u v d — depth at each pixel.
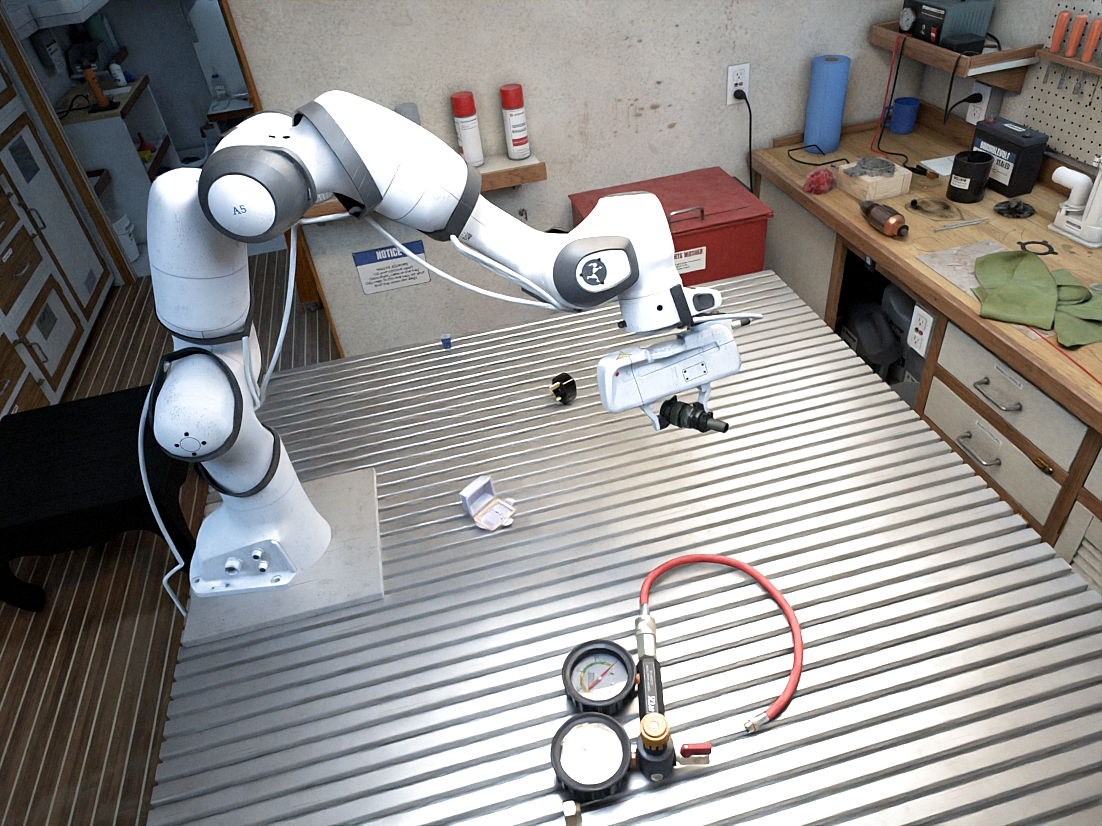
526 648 1.076
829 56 2.315
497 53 2.115
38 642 2.298
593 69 2.208
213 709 1.044
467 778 0.938
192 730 1.028
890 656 1.016
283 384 1.654
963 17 2.099
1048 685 0.965
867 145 2.437
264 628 1.144
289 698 1.047
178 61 5.284
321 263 2.343
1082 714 0.944
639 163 2.418
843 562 1.144
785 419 1.411
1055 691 0.963
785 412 1.427
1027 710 0.942
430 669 1.077
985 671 0.987
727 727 0.959
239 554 1.160
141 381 3.382
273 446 1.096
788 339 1.612
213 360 1.001
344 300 2.435
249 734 1.014
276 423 1.541
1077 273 1.734
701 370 1.037
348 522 1.279
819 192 2.184
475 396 1.553
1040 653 1.000
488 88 2.164
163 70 5.293
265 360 3.426
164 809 0.942
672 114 2.350
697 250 2.147
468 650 1.082
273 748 0.994
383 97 2.107
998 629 1.033
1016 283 1.653
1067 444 1.506
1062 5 1.917
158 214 0.855
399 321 2.531
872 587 1.114
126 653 2.237
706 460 1.344
